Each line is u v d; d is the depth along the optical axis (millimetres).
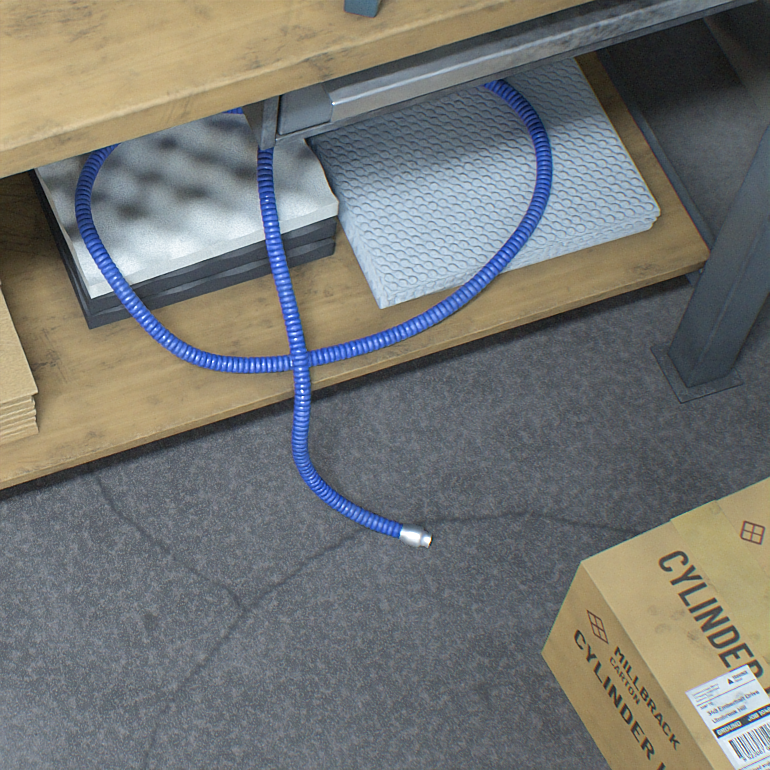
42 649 2244
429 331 2213
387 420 2362
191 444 2356
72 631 2252
